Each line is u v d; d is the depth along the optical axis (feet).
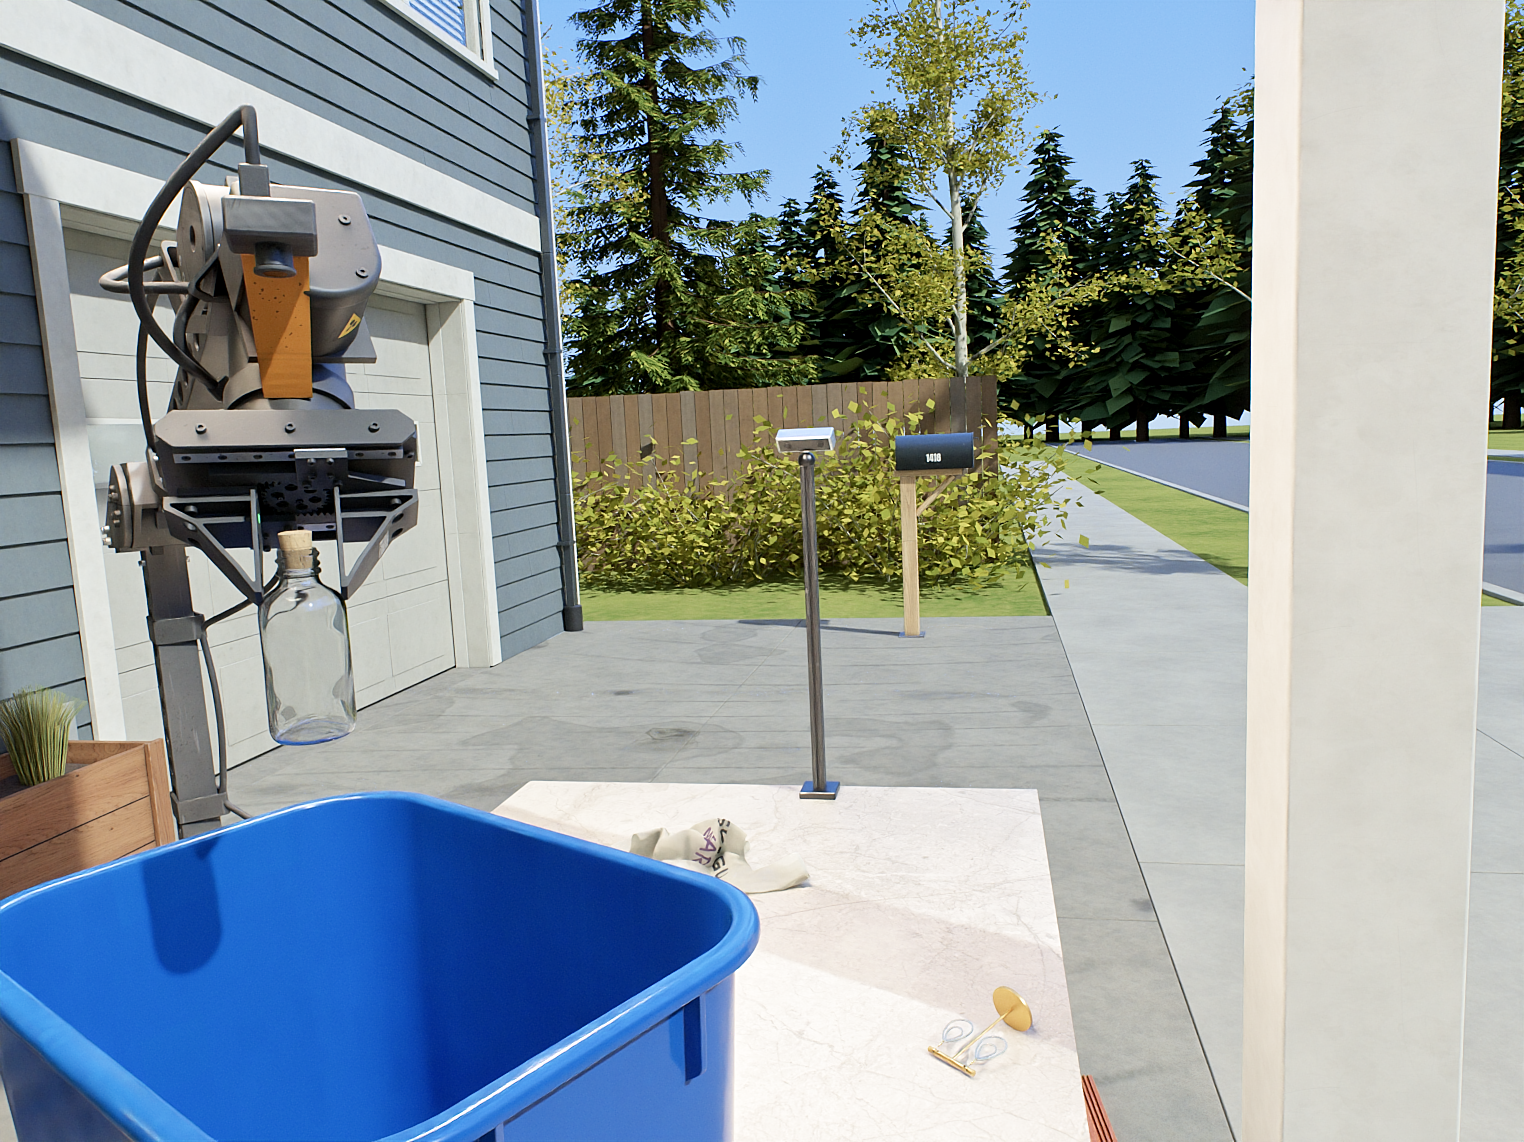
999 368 41.807
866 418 27.718
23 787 10.104
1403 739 2.821
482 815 2.199
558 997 2.073
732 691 18.151
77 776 9.741
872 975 3.896
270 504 1.784
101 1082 1.324
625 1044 1.447
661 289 43.230
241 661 15.051
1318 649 2.829
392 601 18.911
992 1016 3.591
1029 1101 3.133
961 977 3.854
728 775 13.671
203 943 2.163
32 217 10.981
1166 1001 7.936
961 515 28.291
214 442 1.630
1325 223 2.690
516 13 22.827
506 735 16.022
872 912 4.404
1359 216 2.674
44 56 11.150
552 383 23.922
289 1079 2.292
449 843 2.259
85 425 11.579
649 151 42.774
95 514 11.686
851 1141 2.991
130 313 13.210
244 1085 2.220
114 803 10.146
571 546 24.426
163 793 10.664
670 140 39.810
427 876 2.321
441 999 2.328
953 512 28.410
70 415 11.391
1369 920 2.899
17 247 10.934
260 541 1.727
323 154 15.852
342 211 1.762
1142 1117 6.633
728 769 13.916
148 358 13.498
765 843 5.198
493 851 2.164
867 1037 3.500
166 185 1.533
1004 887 4.586
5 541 10.698
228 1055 2.196
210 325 1.926
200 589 14.312
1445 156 2.622
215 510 1.714
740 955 1.572
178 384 2.462
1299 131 2.674
